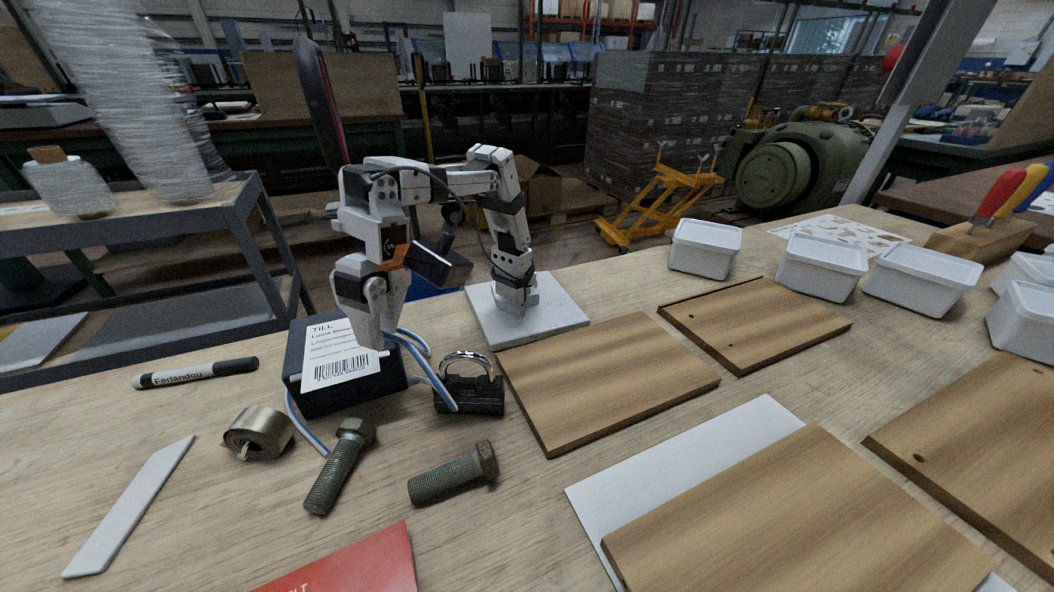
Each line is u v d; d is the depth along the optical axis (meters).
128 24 0.676
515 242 0.469
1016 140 1.456
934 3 0.810
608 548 0.289
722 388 0.455
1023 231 0.724
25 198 0.882
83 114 1.754
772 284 0.636
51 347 0.901
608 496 0.339
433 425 0.406
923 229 0.891
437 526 0.319
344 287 0.298
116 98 0.709
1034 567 0.293
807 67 3.177
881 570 0.278
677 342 0.504
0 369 0.837
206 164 0.847
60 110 1.620
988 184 1.156
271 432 0.349
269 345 0.514
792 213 1.526
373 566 0.279
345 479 0.353
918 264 0.599
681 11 17.992
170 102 0.760
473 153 0.394
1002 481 0.341
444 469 0.336
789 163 1.387
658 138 2.919
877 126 1.724
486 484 0.350
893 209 1.076
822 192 1.423
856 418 0.419
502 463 0.369
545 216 3.024
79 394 0.437
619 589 0.280
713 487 0.331
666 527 0.303
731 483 0.335
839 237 0.844
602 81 3.115
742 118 3.175
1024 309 0.486
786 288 0.625
